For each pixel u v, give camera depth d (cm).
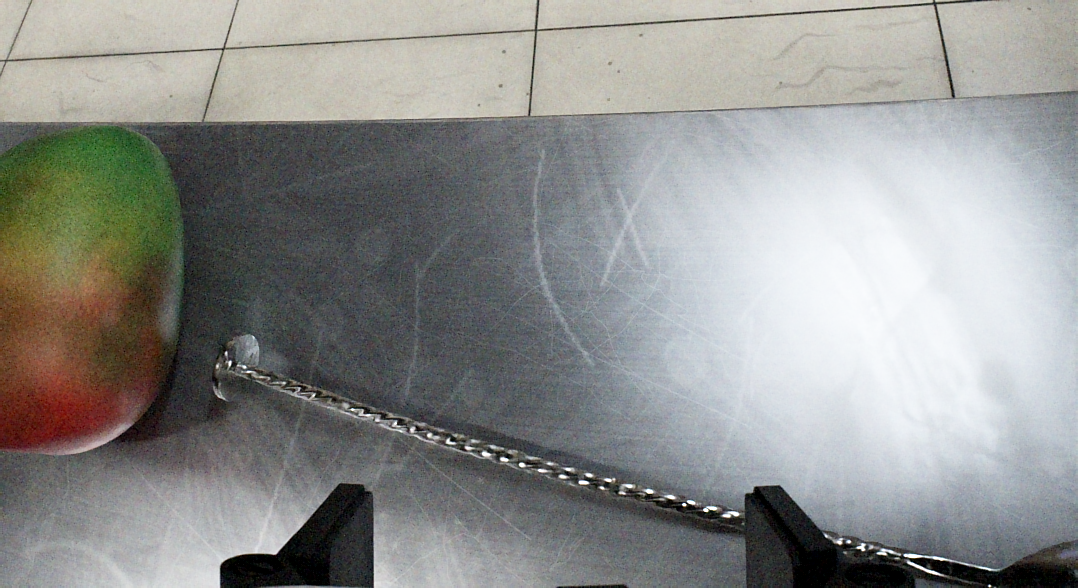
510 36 134.8
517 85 129.4
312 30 150.5
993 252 22.2
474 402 25.5
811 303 23.5
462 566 22.8
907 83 106.9
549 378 25.1
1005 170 23.2
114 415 24.8
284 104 143.6
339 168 32.1
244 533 25.5
